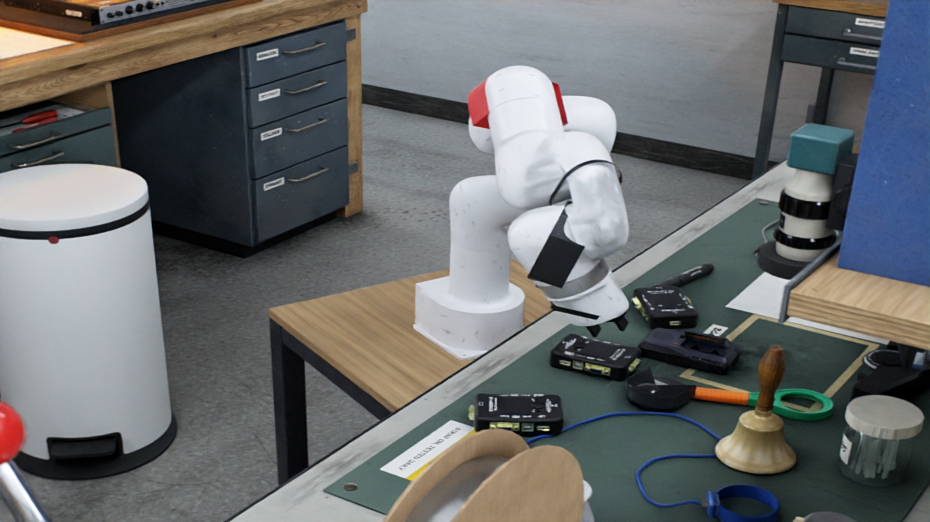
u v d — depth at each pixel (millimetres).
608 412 1517
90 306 2669
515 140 1467
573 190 1408
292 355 1984
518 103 1486
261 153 3753
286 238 4068
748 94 4519
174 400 3140
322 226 4182
